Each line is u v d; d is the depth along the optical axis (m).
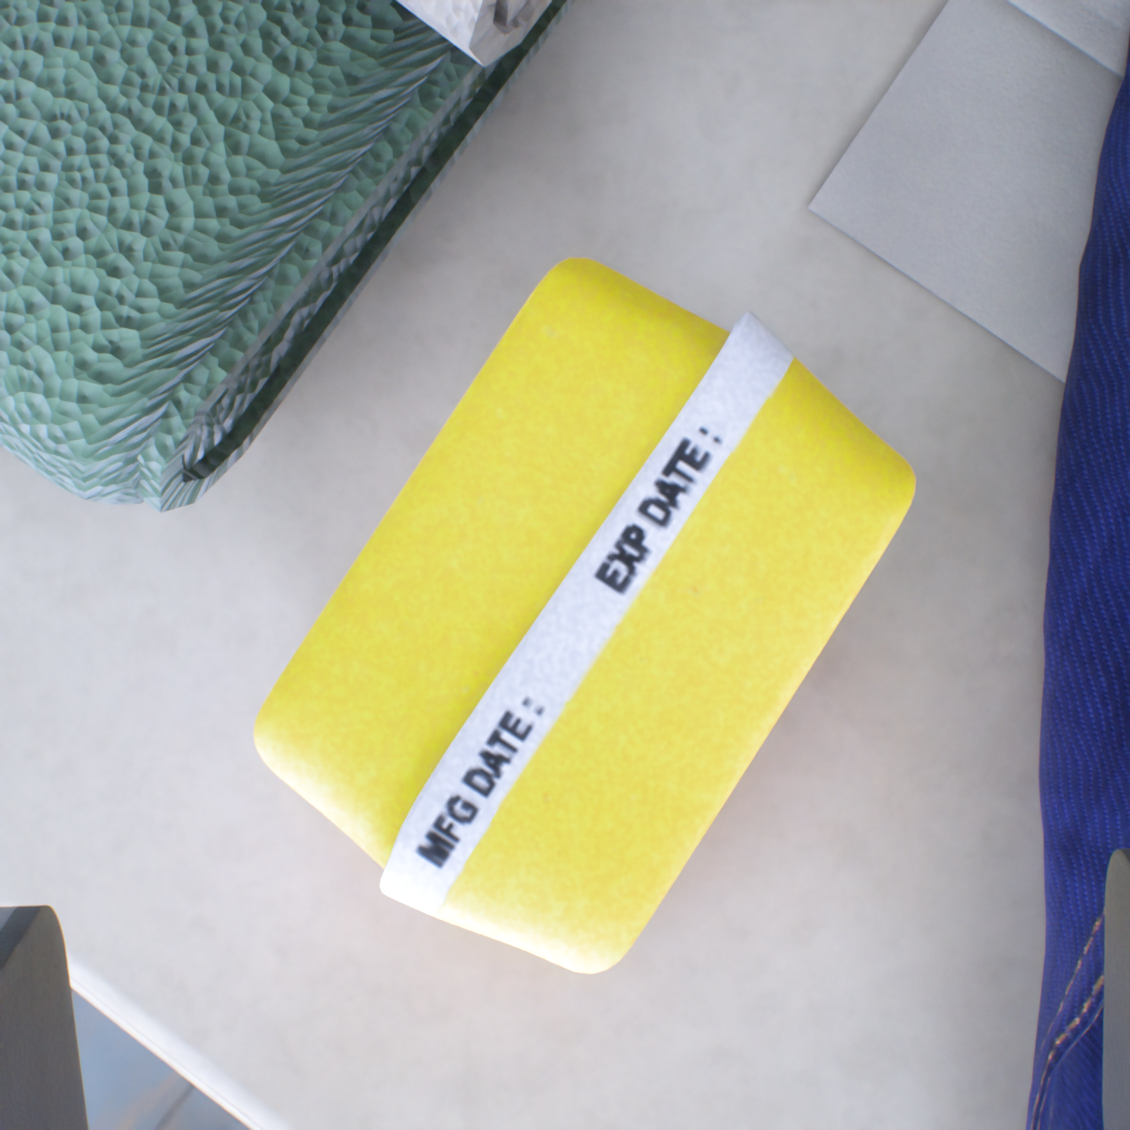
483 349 0.323
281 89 0.257
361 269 0.279
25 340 0.254
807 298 0.323
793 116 0.326
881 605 0.319
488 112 0.284
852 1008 0.314
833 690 0.318
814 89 0.326
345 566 0.321
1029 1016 0.313
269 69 0.257
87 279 0.254
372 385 0.323
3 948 0.130
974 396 0.322
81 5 0.258
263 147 0.256
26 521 0.322
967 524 0.320
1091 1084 0.301
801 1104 0.312
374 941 0.315
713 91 0.327
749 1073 0.313
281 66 0.257
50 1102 0.135
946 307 0.323
